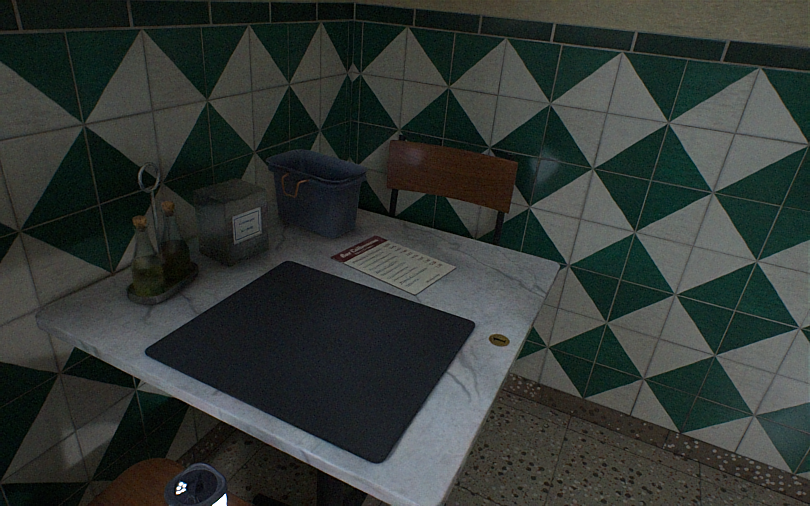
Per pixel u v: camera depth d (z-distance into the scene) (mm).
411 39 1546
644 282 1506
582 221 1521
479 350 832
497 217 1537
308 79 1480
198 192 984
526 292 1004
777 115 1217
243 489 1443
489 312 932
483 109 1528
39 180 888
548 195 1538
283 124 1435
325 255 1079
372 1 1556
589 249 1543
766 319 1396
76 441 1100
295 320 862
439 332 861
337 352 796
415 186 1612
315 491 1454
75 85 900
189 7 1062
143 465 945
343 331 845
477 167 1517
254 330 830
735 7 1178
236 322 846
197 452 1484
